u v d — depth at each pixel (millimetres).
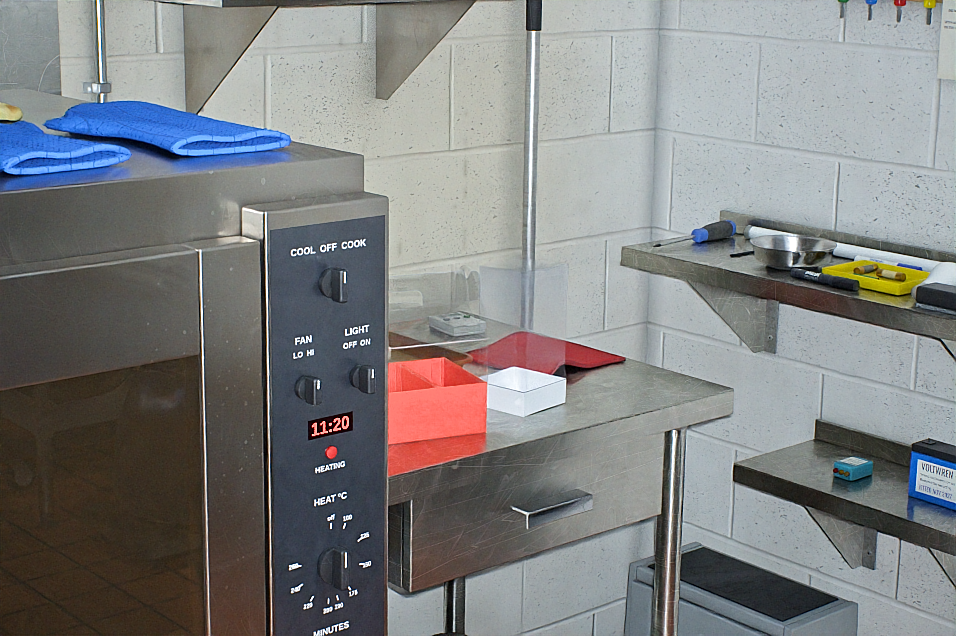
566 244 3329
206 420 1753
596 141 3329
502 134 3165
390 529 2357
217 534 1790
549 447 2424
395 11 2881
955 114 2897
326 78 2882
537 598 3467
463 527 2381
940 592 3063
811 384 3219
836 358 3165
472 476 2336
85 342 1645
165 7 2658
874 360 3100
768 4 3167
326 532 1885
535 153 3164
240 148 1872
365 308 1861
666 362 3500
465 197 3136
